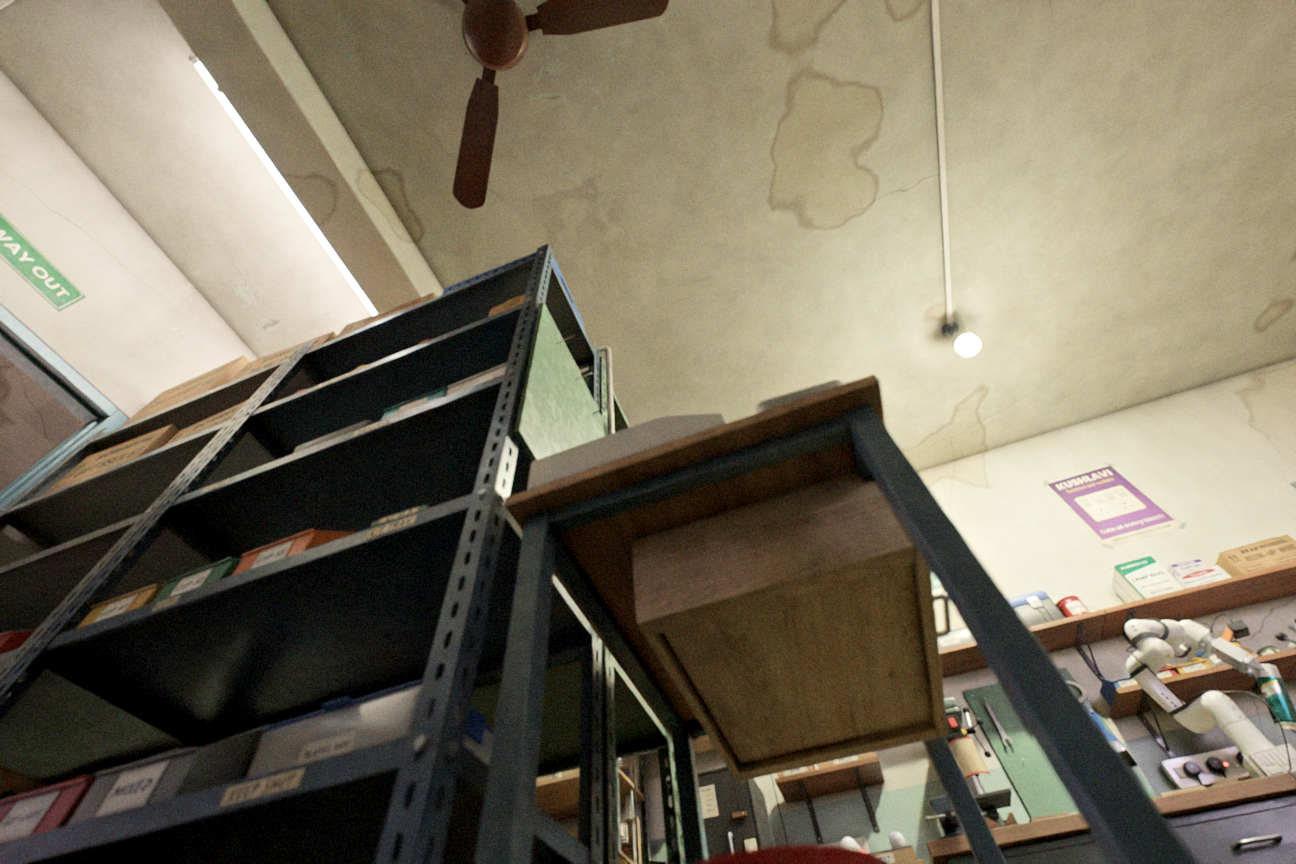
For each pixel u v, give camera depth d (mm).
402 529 847
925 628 769
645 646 1005
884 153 2508
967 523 3231
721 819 2081
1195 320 3086
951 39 2272
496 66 1915
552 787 2577
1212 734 2176
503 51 1879
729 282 2820
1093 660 2450
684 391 3182
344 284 2725
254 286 2708
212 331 2713
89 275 2237
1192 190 2674
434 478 1288
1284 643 2305
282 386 1742
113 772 690
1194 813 1610
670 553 798
